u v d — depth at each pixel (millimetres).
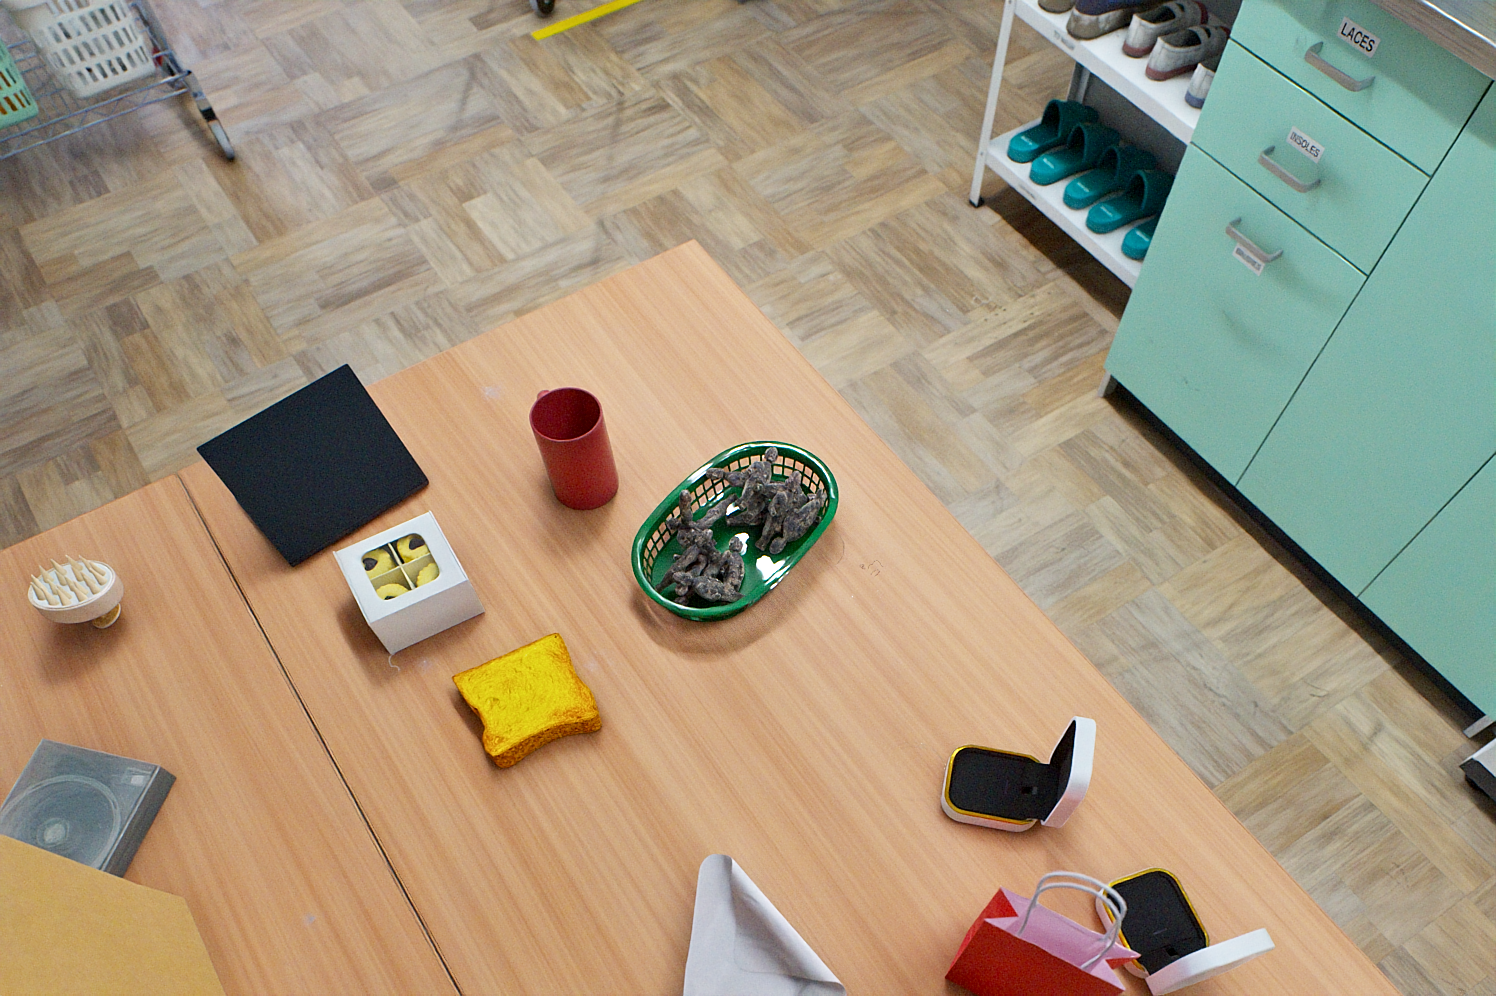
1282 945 799
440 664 915
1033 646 916
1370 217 1399
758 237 2294
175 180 2397
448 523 980
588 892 824
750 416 1033
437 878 830
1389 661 1817
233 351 2165
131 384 2129
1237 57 1438
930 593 941
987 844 837
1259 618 1858
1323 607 1866
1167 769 863
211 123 2483
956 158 2398
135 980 692
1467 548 1543
